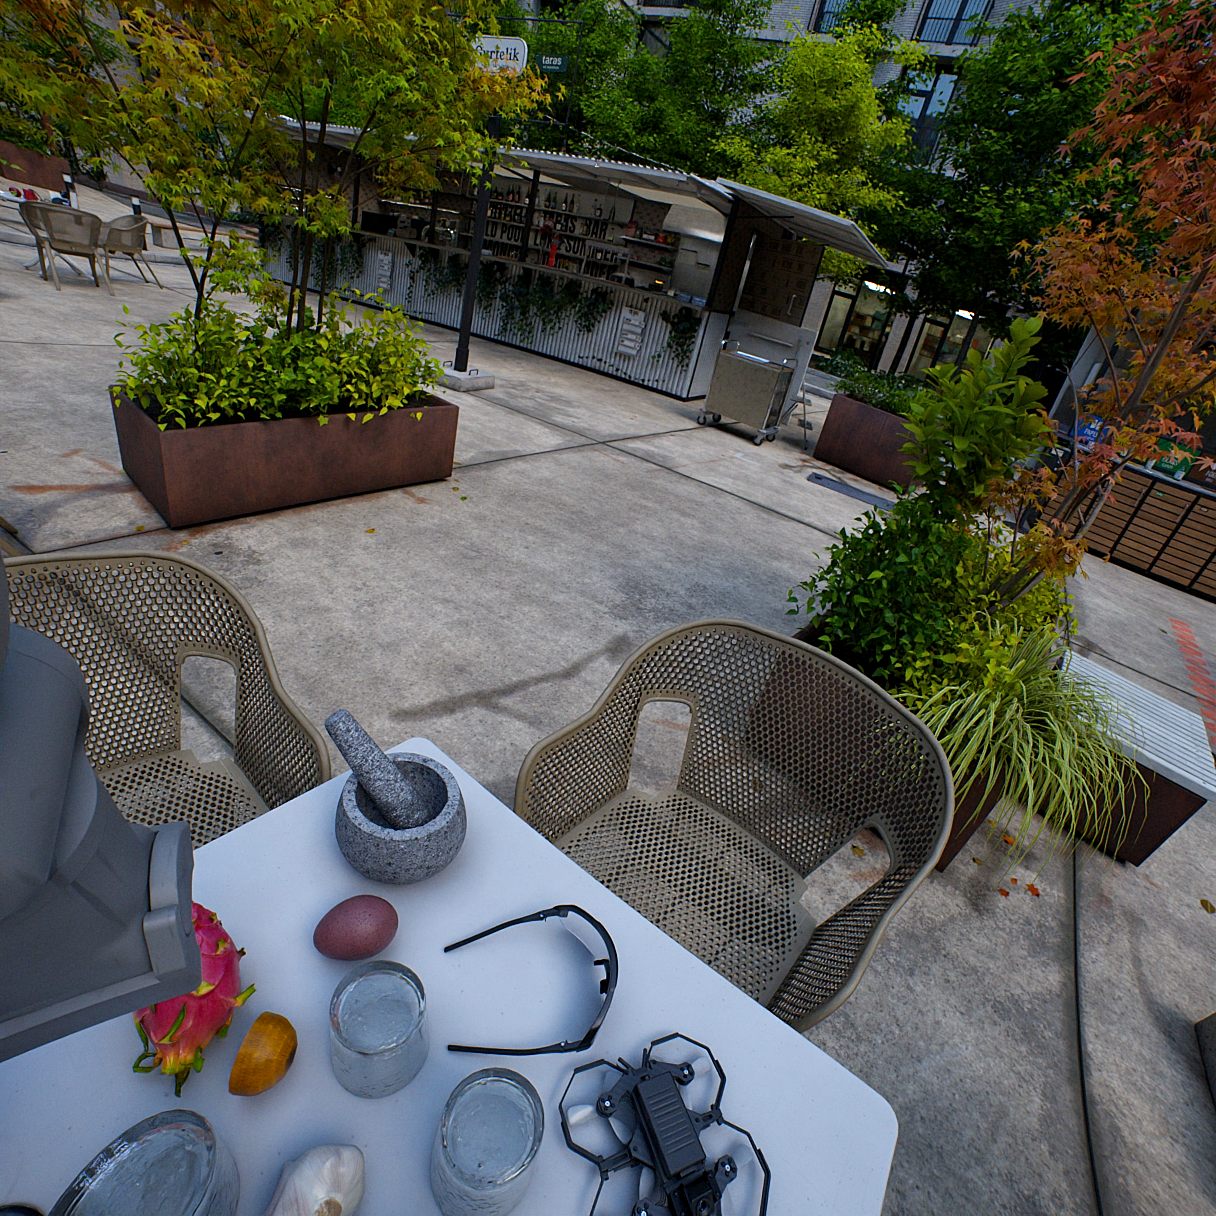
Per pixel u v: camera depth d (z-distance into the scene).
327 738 1.694
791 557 3.654
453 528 3.002
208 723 1.625
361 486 3.044
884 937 1.515
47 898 0.166
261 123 1.977
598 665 2.305
